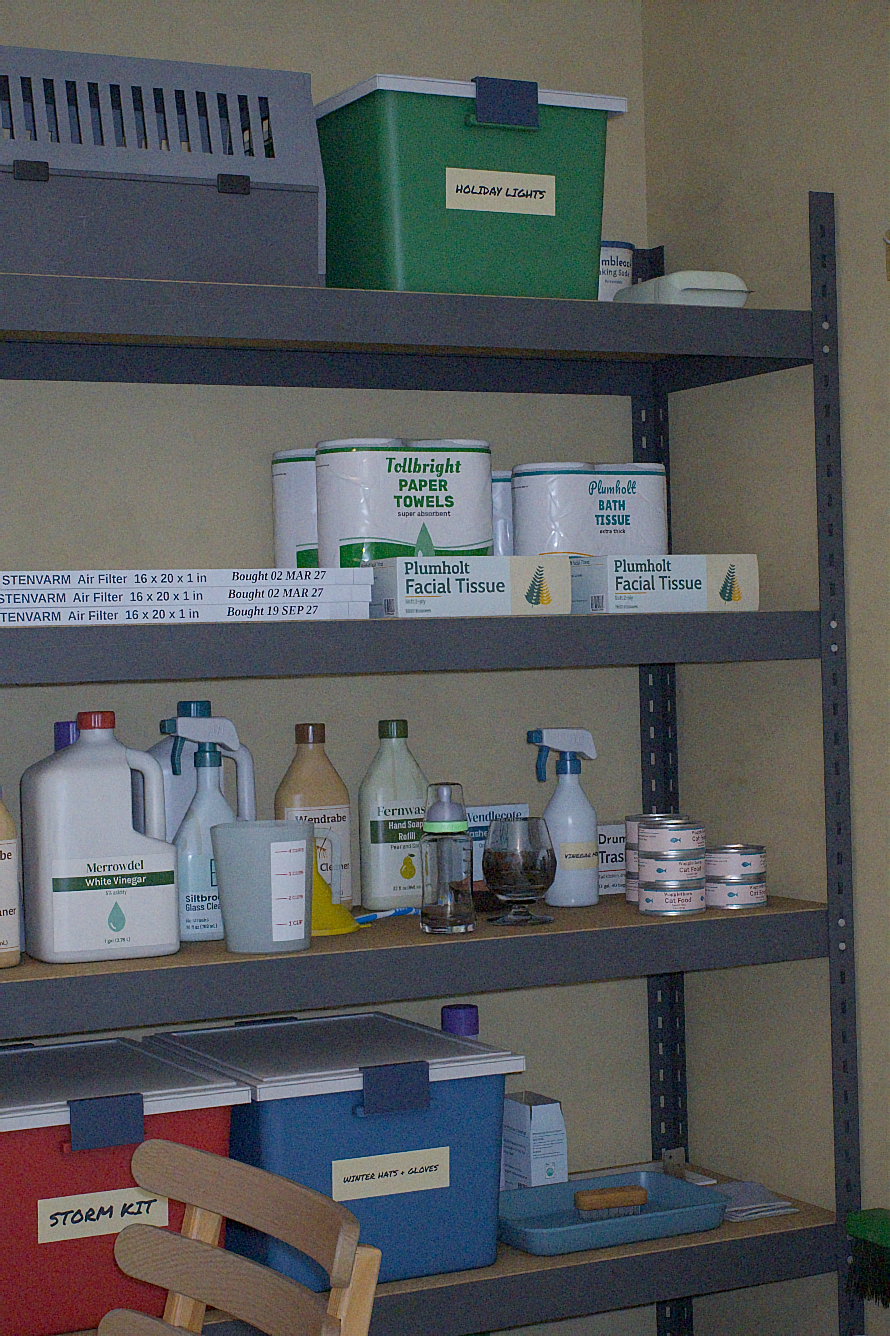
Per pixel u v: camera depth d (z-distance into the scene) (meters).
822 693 3.039
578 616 2.883
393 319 2.775
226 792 3.177
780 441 3.190
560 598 2.884
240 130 2.779
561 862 3.125
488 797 3.353
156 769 2.781
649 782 3.443
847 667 3.070
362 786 3.161
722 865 3.057
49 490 3.072
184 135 3.030
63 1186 2.623
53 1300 2.624
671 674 3.428
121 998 2.621
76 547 3.087
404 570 2.799
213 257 2.752
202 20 3.171
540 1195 3.118
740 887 3.052
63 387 3.081
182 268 2.736
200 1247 2.205
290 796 3.092
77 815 2.691
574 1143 3.410
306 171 2.805
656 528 3.144
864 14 3.001
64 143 2.677
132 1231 2.261
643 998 3.464
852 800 3.068
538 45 3.398
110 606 2.645
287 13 3.225
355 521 2.934
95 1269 2.644
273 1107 2.736
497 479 3.195
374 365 3.248
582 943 2.882
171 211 2.727
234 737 2.906
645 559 2.950
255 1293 2.126
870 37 2.992
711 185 3.322
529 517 3.089
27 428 3.059
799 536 3.157
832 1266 3.042
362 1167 2.786
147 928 2.722
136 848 2.718
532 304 2.858
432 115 2.831
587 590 2.961
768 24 3.189
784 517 3.187
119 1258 2.263
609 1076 3.437
